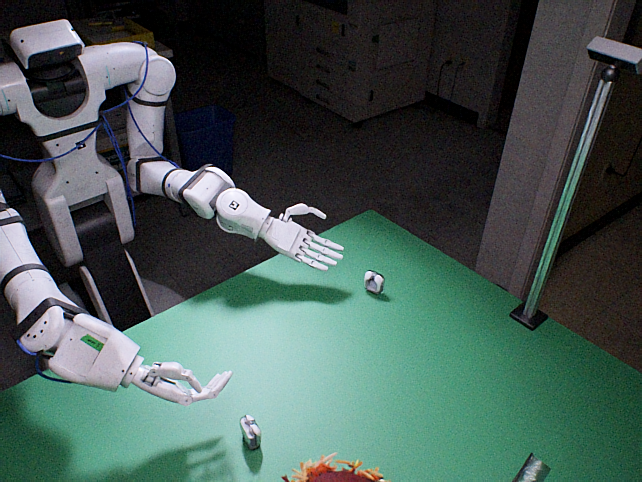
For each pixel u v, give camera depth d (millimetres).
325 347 1116
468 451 930
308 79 4000
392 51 3612
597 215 2744
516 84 4081
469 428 966
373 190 3164
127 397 1011
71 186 1343
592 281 2531
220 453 922
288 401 1008
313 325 1166
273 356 1095
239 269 2574
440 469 902
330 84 3809
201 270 2565
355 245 1396
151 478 885
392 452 926
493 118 3853
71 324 889
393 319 1183
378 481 618
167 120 2578
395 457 919
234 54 5111
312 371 1065
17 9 3985
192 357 1091
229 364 1077
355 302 1225
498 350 1114
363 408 997
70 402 1001
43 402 1001
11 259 971
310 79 3980
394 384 1042
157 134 1404
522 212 2113
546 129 1901
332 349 1112
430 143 3660
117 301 1520
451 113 4029
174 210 2973
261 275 1297
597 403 1012
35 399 1006
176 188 1265
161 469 897
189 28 5716
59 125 1233
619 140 2440
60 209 1342
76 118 1251
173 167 1350
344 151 3554
